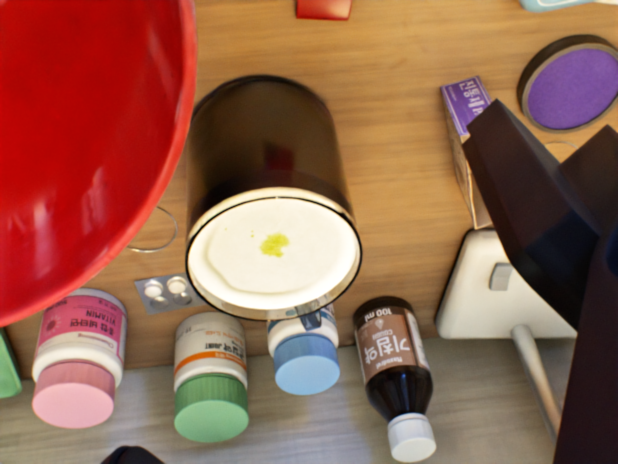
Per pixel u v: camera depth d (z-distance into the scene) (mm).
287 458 525
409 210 492
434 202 490
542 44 417
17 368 540
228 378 501
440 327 553
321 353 467
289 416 549
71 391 460
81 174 314
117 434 541
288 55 404
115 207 288
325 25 394
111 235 284
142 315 533
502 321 548
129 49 298
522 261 64
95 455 530
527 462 518
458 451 525
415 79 423
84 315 490
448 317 541
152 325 542
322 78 416
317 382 482
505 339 595
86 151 317
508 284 520
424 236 510
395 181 474
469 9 397
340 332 571
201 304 531
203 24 386
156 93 271
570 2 376
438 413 548
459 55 416
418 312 565
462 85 423
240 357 523
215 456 527
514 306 537
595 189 75
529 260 63
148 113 278
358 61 411
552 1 373
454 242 517
